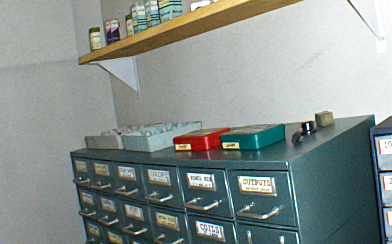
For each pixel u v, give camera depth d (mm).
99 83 1557
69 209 1374
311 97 945
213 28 1115
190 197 782
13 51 1320
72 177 1408
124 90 1520
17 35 1339
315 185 643
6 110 1268
